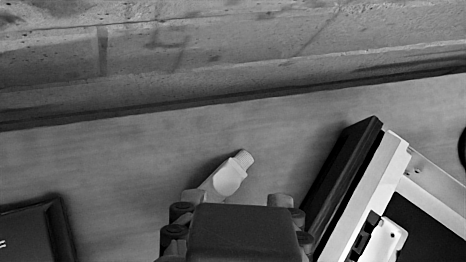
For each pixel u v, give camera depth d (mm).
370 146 327
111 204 324
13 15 277
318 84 591
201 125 348
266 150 355
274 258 132
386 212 321
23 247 288
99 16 299
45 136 323
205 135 347
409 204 326
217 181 309
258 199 347
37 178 316
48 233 294
